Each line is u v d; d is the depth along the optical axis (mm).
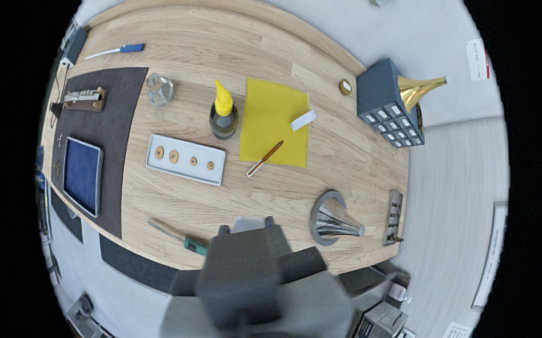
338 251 480
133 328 705
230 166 364
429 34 160
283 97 408
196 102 333
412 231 611
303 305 53
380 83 392
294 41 423
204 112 341
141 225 283
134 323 727
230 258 56
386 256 613
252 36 377
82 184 183
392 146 610
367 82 453
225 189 360
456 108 273
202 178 338
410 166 692
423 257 488
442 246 376
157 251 297
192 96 329
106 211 233
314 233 425
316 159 444
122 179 261
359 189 511
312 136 439
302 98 428
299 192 425
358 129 511
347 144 488
